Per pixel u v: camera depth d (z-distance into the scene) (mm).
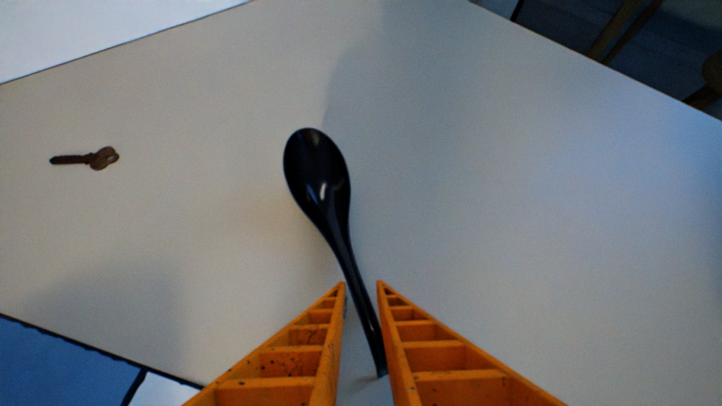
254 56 298
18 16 246
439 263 182
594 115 260
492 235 194
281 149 230
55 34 268
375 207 203
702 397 147
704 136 249
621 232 197
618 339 161
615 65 1265
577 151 236
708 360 156
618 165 229
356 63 295
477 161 228
